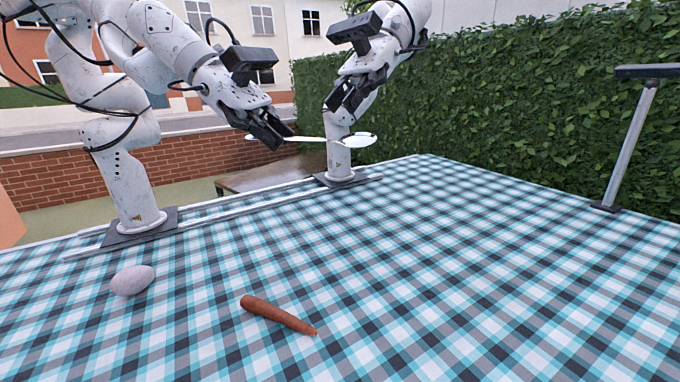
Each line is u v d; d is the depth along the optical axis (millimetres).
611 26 1028
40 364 441
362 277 599
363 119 2559
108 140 674
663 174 1000
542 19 1189
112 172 706
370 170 1259
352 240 734
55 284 618
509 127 1424
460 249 678
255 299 516
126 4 523
